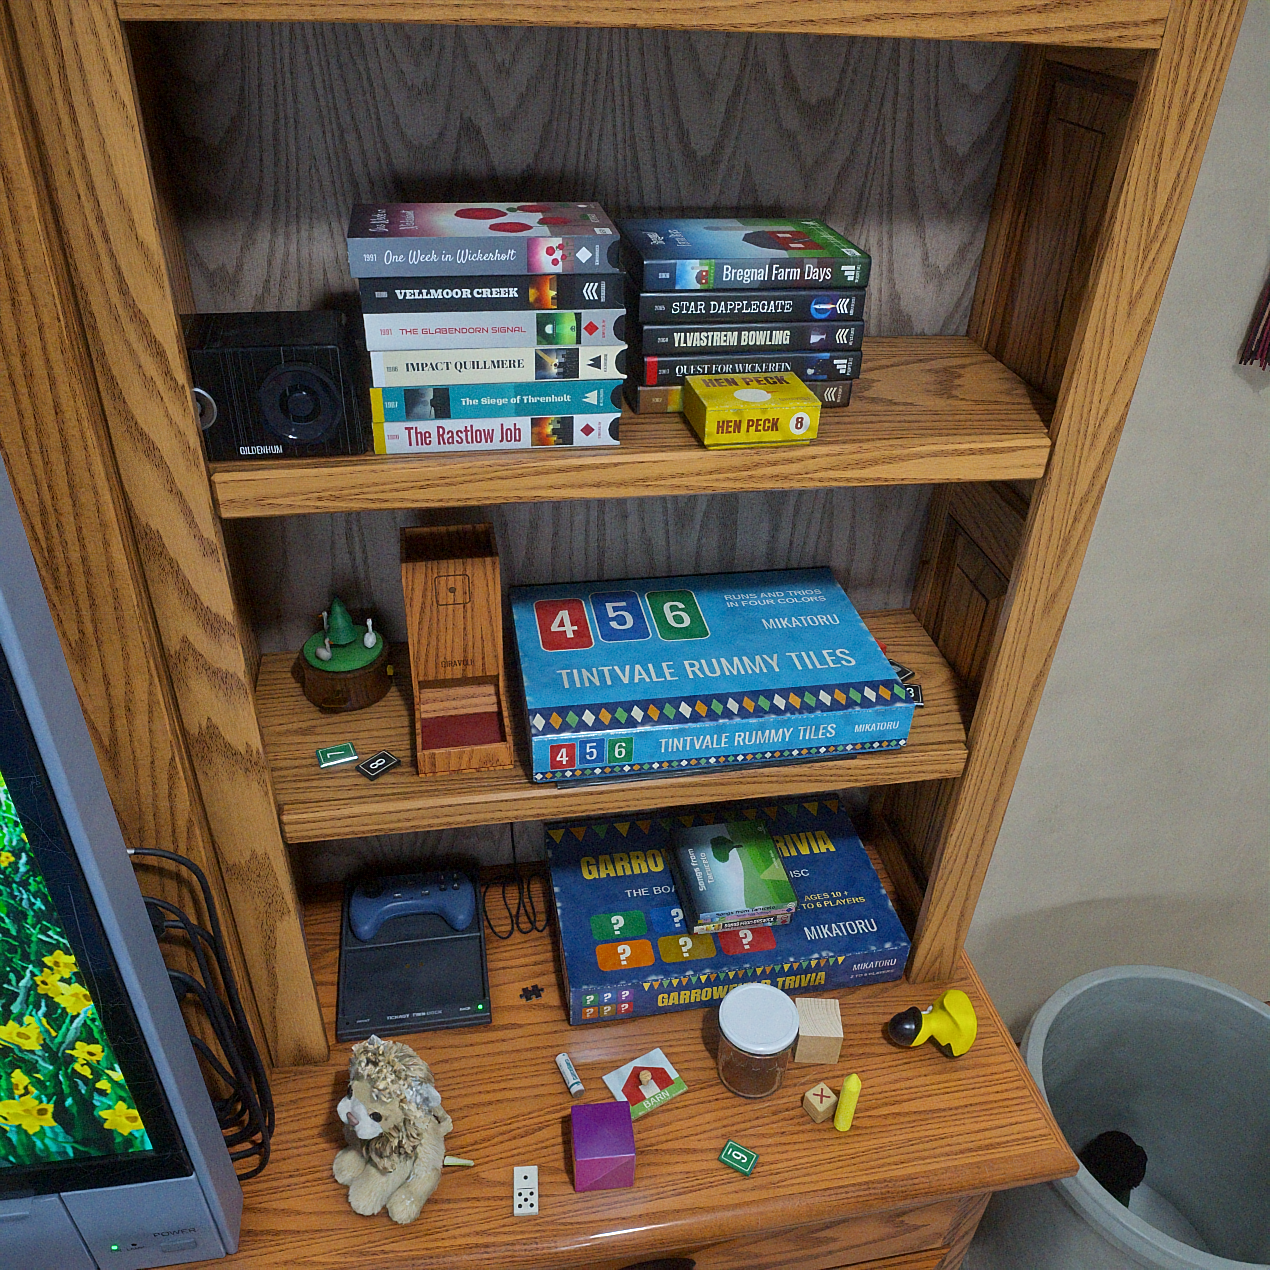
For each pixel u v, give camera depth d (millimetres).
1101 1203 1294
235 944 1031
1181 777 1620
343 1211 1038
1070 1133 1820
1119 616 1411
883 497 1218
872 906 1301
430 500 822
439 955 1290
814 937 1258
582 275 773
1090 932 1803
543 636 1110
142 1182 900
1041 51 942
